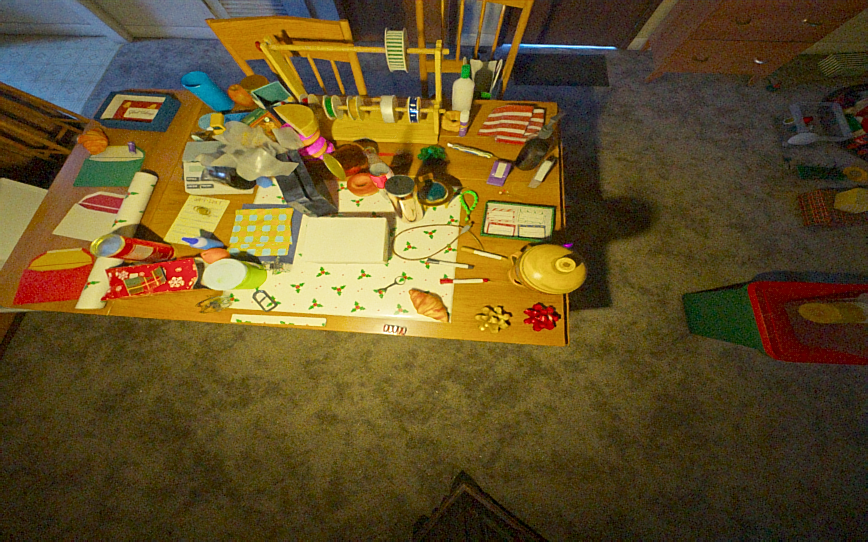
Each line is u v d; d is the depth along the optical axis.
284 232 0.638
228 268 0.542
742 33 1.367
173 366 1.266
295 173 0.569
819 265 1.342
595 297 1.319
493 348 1.259
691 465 1.109
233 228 0.647
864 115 1.580
